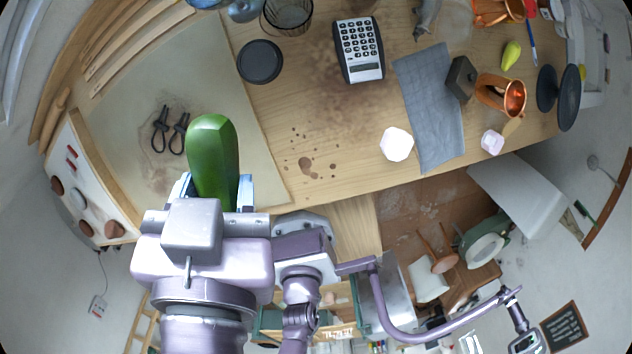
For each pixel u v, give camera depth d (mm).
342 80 341
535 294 984
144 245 90
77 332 461
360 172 452
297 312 427
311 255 530
